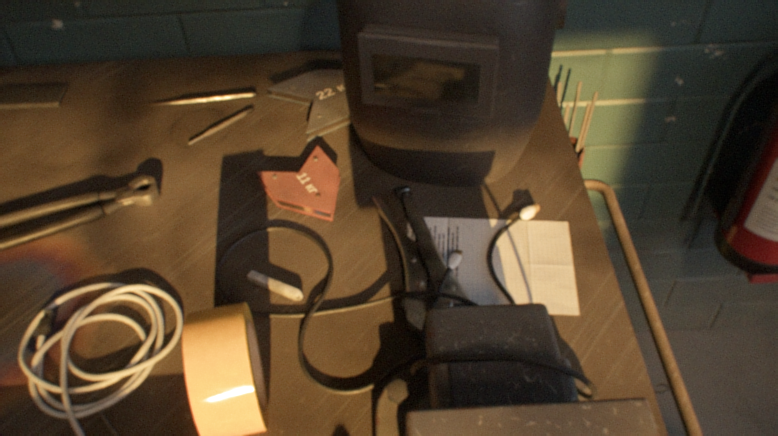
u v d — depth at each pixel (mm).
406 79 687
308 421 638
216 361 560
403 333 698
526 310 592
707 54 1114
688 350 1649
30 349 701
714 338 1669
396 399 620
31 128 939
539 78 741
